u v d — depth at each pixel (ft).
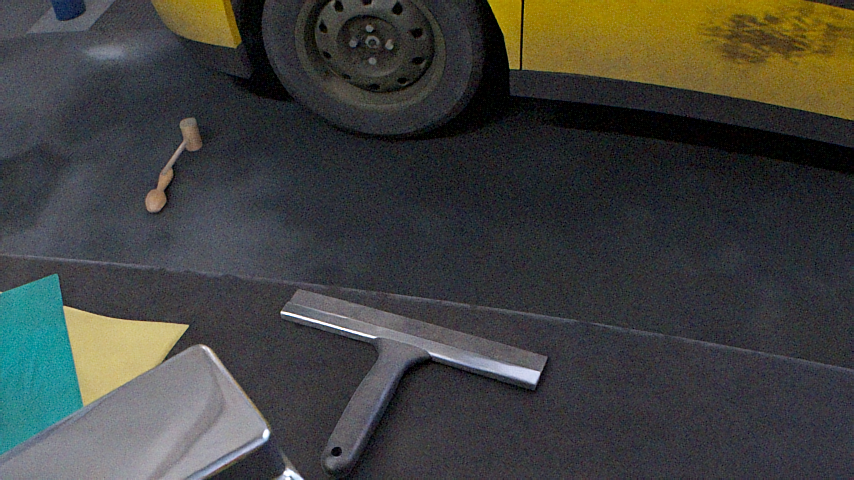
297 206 7.329
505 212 7.062
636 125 7.641
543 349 2.479
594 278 6.560
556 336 2.503
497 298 6.520
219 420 1.551
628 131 7.593
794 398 2.309
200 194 7.561
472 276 6.672
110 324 2.694
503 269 6.688
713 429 2.276
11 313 2.771
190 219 7.376
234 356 2.569
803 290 6.337
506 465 2.273
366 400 2.329
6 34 10.005
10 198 7.881
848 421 2.250
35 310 2.765
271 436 1.547
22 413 2.521
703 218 6.863
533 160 7.430
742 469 2.199
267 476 1.608
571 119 7.748
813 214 6.819
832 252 6.551
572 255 6.718
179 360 1.642
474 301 6.522
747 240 6.685
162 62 9.017
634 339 2.473
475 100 8.027
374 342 2.507
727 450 2.235
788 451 2.215
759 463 2.204
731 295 6.359
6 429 2.493
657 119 7.680
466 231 6.967
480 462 2.286
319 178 7.522
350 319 2.560
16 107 8.865
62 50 9.506
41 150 8.288
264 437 1.533
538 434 2.318
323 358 2.532
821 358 5.954
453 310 2.593
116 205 7.608
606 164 7.335
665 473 2.215
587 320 6.325
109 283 2.806
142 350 2.616
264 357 2.555
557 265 6.668
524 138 7.622
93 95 8.784
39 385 2.576
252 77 8.618
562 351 2.470
